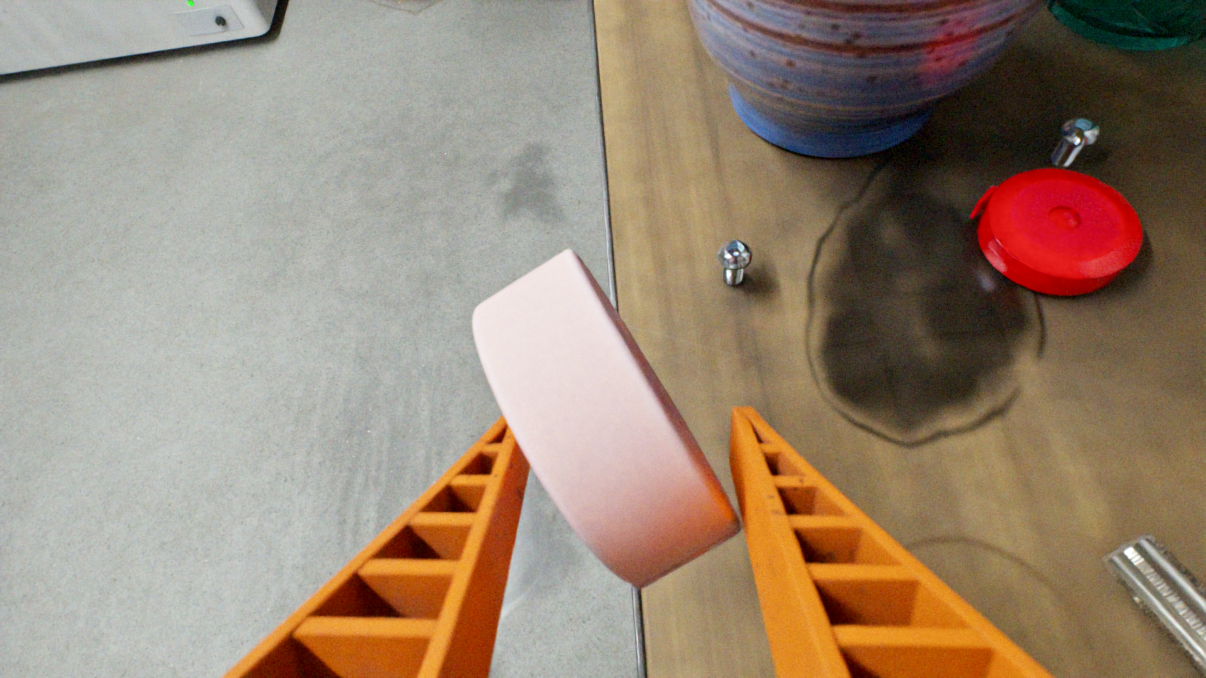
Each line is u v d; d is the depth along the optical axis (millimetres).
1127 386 241
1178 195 274
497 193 1514
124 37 1820
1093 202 258
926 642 81
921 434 242
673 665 217
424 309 1391
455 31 1803
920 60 230
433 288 1413
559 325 125
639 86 343
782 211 295
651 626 223
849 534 104
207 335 1431
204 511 1241
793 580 93
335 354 1367
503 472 122
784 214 295
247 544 1200
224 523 1225
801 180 302
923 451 239
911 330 259
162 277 1524
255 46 1884
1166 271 259
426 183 1556
